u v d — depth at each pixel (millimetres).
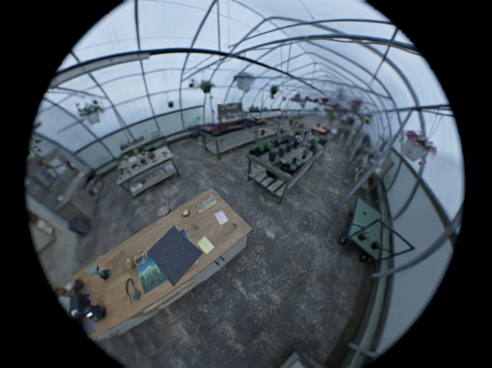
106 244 1286
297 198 2366
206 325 799
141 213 1937
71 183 1360
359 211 1637
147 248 759
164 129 4146
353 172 3239
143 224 1761
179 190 2485
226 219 1045
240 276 1307
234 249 1178
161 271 644
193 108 4308
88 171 1896
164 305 838
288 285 1189
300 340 628
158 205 2130
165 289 553
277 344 630
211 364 432
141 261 663
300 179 2845
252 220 1986
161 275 622
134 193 2098
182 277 643
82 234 1180
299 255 1498
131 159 1940
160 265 676
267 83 4912
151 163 2163
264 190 2537
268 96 6449
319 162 3567
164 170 2761
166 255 745
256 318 895
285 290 1143
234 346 628
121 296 412
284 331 745
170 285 583
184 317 831
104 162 2829
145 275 590
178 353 467
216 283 1219
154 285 554
